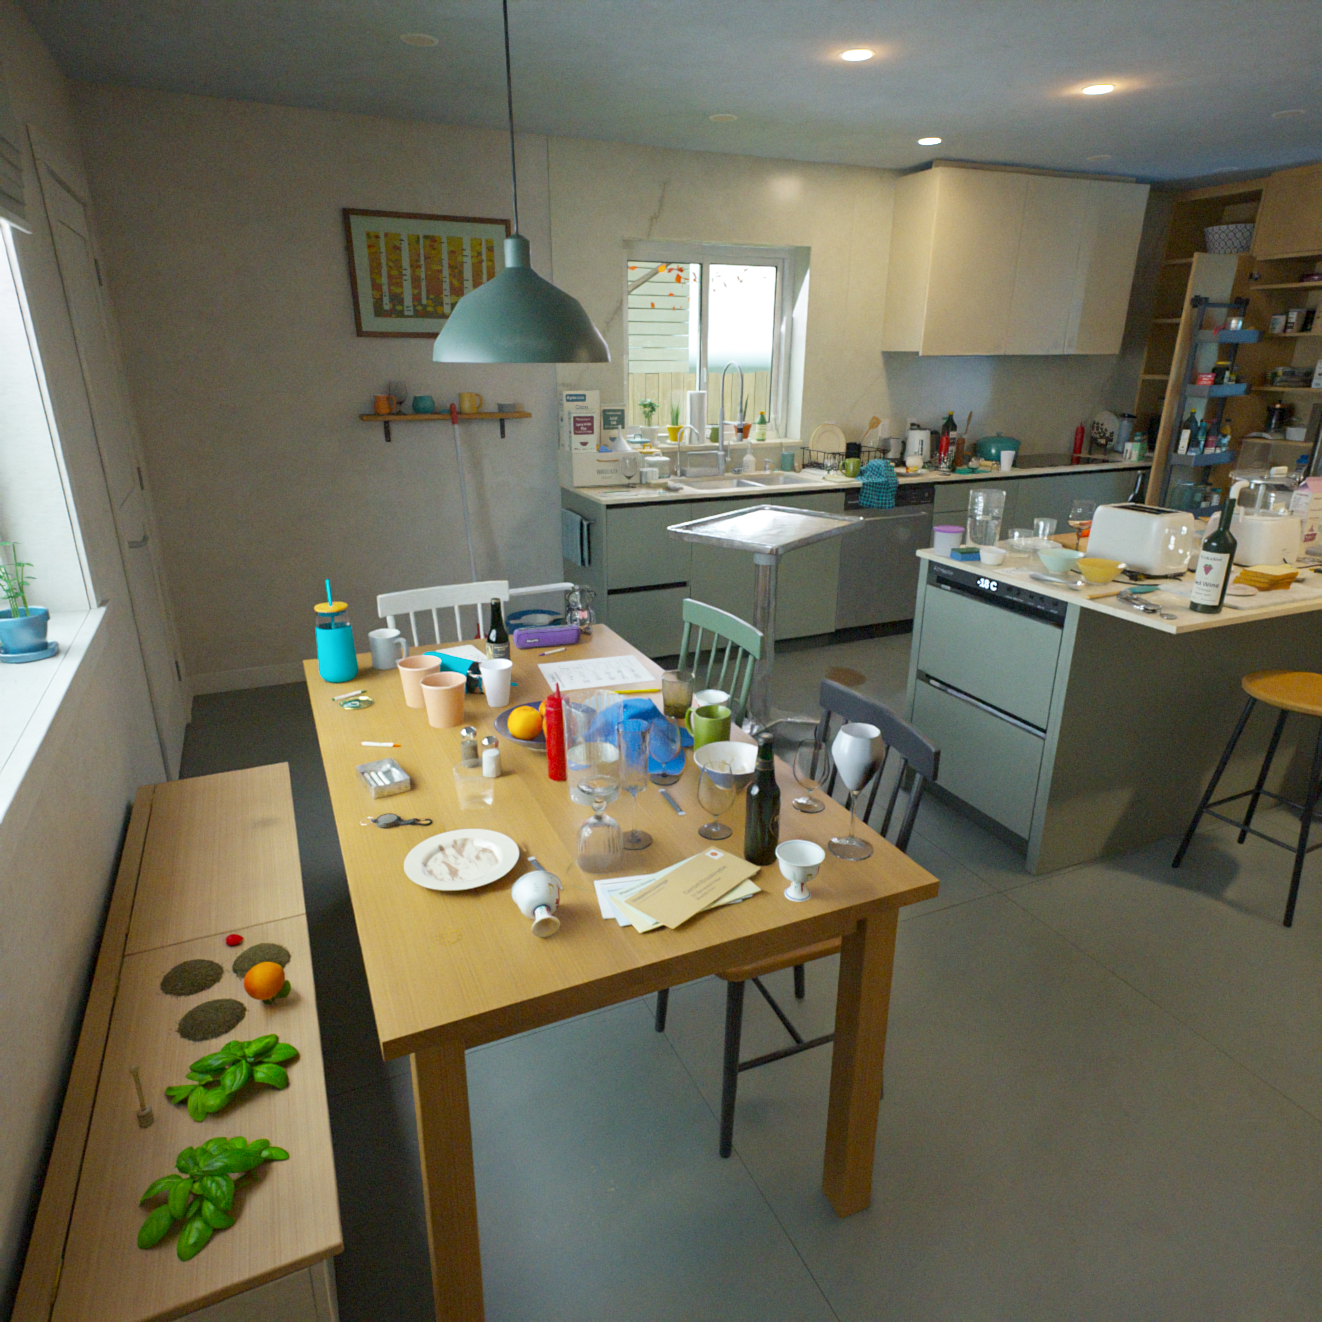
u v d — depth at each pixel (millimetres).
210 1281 1165
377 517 4378
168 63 3217
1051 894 2759
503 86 3405
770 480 5059
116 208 3615
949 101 3596
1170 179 5321
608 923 1373
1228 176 5259
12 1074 1292
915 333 4961
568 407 4466
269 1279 1181
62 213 2818
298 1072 1487
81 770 1933
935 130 4067
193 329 3839
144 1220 1244
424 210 4057
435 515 4489
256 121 3713
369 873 1502
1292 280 5449
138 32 2909
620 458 4508
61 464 2154
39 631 1899
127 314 3732
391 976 1258
